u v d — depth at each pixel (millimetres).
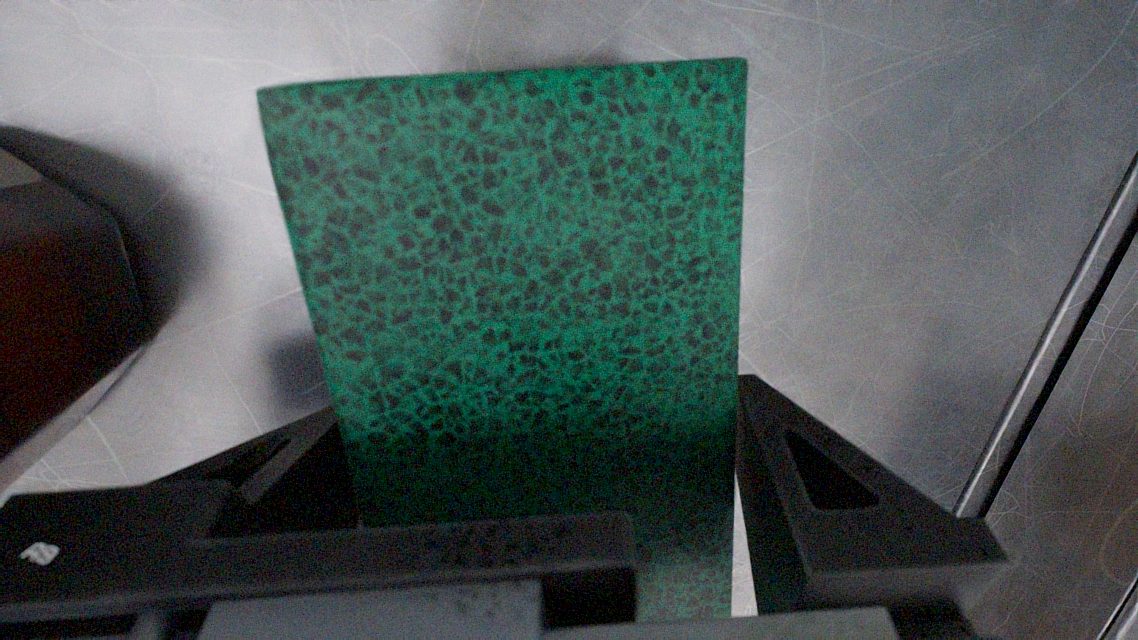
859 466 106
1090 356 199
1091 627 184
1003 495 216
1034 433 210
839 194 163
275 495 92
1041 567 200
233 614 69
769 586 112
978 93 164
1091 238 193
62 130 115
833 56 150
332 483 112
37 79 111
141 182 121
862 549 93
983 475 216
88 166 118
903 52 154
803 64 149
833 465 107
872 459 107
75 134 116
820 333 177
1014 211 181
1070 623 189
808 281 170
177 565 71
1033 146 175
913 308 183
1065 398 203
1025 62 165
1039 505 204
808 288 170
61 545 74
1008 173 175
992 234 181
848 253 170
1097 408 194
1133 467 182
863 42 151
